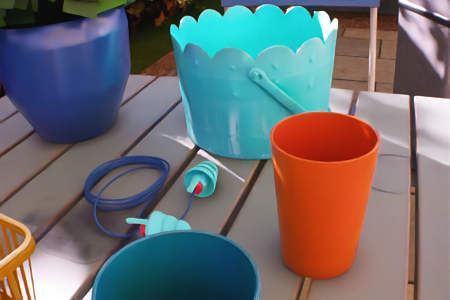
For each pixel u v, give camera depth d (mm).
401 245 356
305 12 557
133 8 3550
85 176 481
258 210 413
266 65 428
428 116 556
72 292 333
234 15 587
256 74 427
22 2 432
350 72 2753
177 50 471
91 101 512
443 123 537
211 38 583
